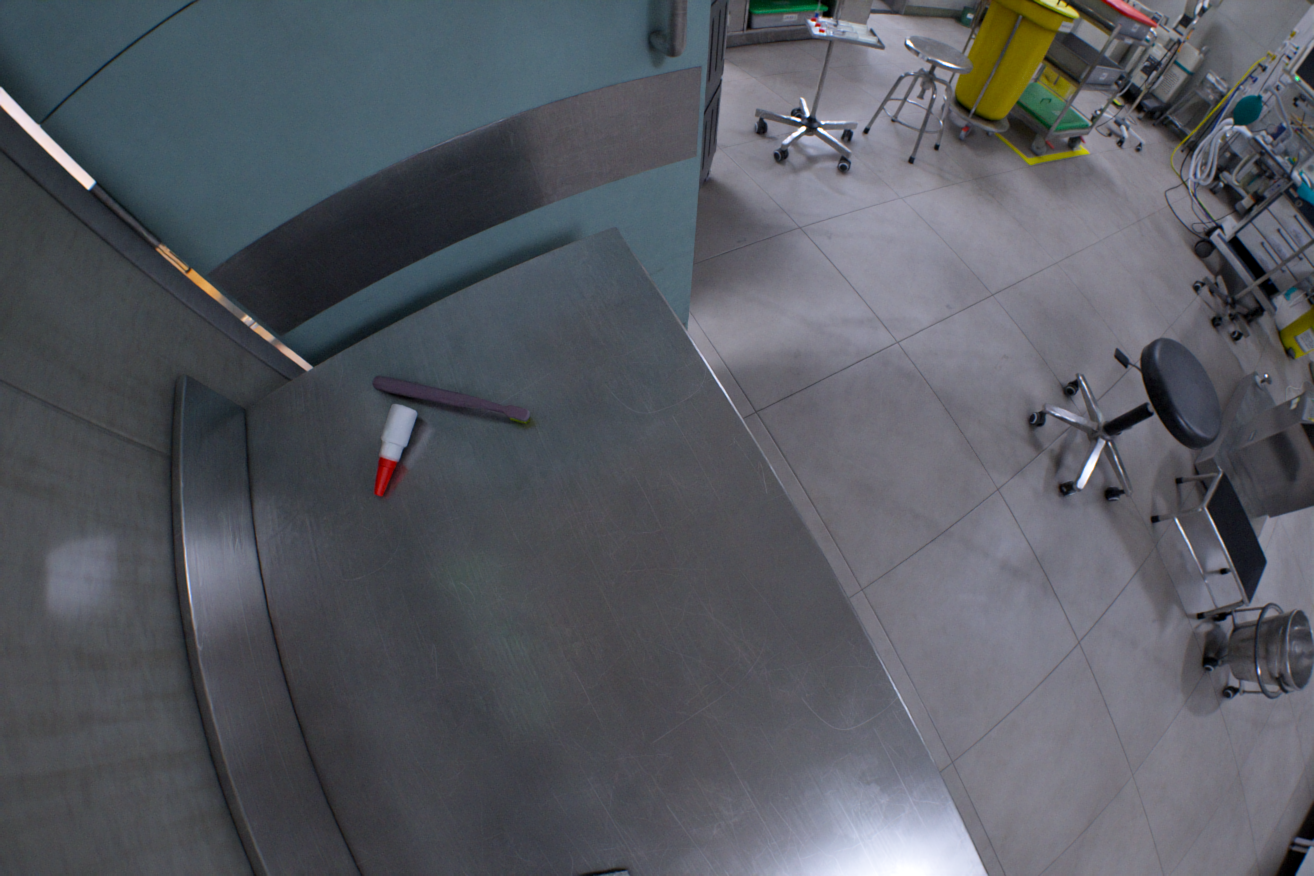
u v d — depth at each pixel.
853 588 1.115
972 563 1.120
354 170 0.392
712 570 0.333
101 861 0.084
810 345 1.383
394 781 0.272
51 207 0.170
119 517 0.208
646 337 0.407
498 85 0.392
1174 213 1.808
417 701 0.297
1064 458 1.222
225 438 0.347
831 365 1.356
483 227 0.556
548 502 0.354
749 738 0.287
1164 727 0.852
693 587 0.329
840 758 0.277
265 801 0.206
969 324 1.415
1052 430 1.260
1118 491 1.115
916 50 1.331
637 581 0.331
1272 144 0.977
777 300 1.448
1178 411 0.750
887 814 0.257
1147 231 1.703
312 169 0.362
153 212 0.279
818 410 1.301
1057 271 1.532
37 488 0.144
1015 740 0.922
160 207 0.281
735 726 0.290
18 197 0.135
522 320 0.418
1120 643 0.984
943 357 1.365
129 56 0.161
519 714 0.295
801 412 1.300
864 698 0.293
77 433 0.187
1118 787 0.808
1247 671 0.735
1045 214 1.675
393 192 0.442
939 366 1.352
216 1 0.177
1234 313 1.384
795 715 0.291
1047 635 1.024
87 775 0.106
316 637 0.312
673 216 0.710
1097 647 0.991
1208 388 0.769
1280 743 0.692
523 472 0.364
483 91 0.390
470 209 0.520
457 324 0.420
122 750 0.136
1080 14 1.145
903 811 0.257
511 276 0.439
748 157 1.742
